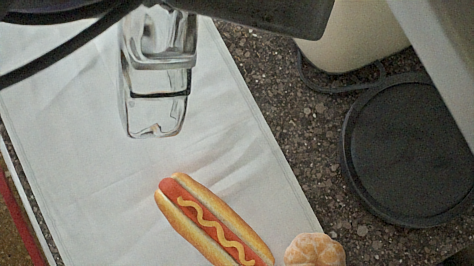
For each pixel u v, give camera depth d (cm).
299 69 79.2
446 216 74.1
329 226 75.7
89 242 74.8
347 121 76.1
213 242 70.6
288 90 79.2
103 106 78.4
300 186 76.7
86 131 77.7
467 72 16.2
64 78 79.1
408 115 77.1
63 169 76.7
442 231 75.6
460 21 16.3
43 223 75.3
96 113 78.2
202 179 76.6
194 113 78.3
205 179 76.6
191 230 71.0
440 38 16.7
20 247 163.1
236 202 76.1
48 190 76.1
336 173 77.0
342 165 76.3
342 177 76.9
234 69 79.6
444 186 75.2
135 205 75.9
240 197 76.2
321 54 74.2
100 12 20.4
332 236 75.4
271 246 75.0
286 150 77.6
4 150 80.8
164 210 72.1
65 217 75.4
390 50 76.6
